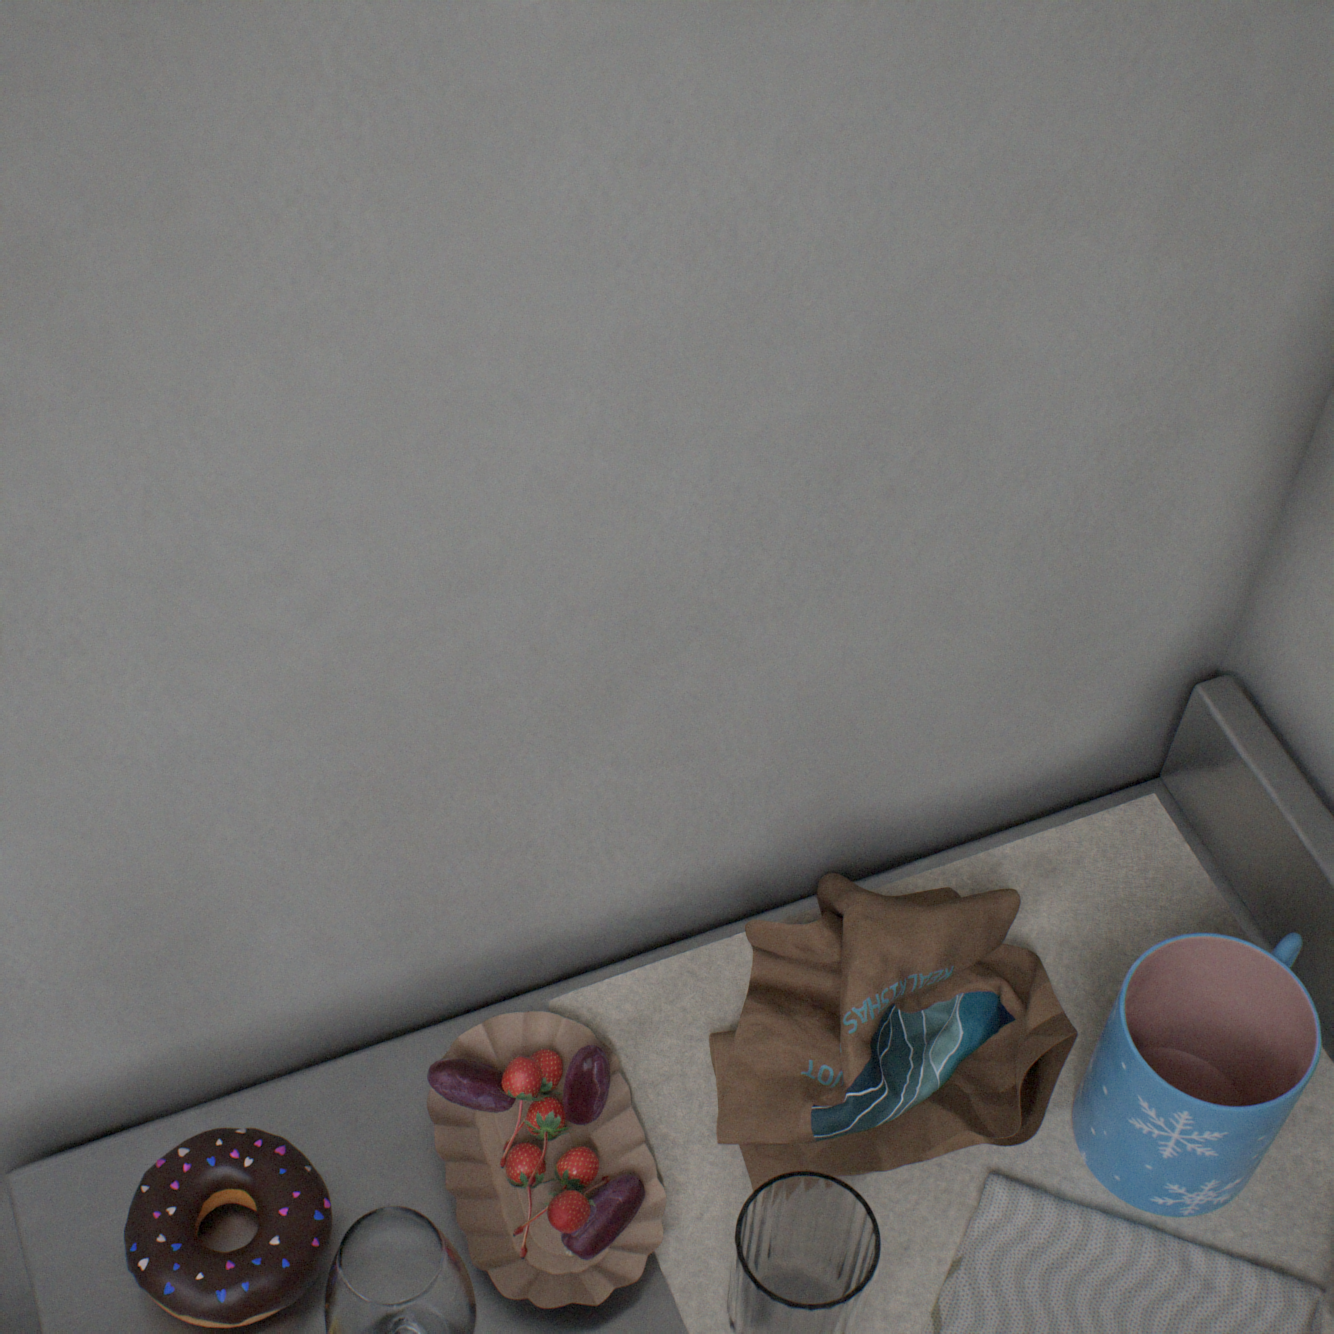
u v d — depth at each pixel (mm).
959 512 983
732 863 1153
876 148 782
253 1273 1000
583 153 729
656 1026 1125
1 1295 1202
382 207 713
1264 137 864
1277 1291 1036
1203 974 1057
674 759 1049
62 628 807
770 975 1144
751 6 709
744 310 821
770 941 1113
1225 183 877
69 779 877
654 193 756
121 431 743
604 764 1028
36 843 901
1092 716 1186
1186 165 858
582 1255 1033
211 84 650
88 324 702
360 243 721
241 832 953
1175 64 811
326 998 1093
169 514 783
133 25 624
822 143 770
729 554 938
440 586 876
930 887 1184
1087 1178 1081
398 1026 1145
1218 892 1189
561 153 725
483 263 750
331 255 720
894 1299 1038
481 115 700
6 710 830
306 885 1006
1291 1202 1077
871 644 1040
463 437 814
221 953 1022
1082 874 1193
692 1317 1029
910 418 914
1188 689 1207
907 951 1081
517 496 852
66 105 636
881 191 801
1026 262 865
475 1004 1160
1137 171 849
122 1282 1033
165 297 706
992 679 1112
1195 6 791
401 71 674
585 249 764
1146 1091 994
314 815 965
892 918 1086
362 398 777
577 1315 1031
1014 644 1093
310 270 721
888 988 1073
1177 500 1049
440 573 870
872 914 1090
